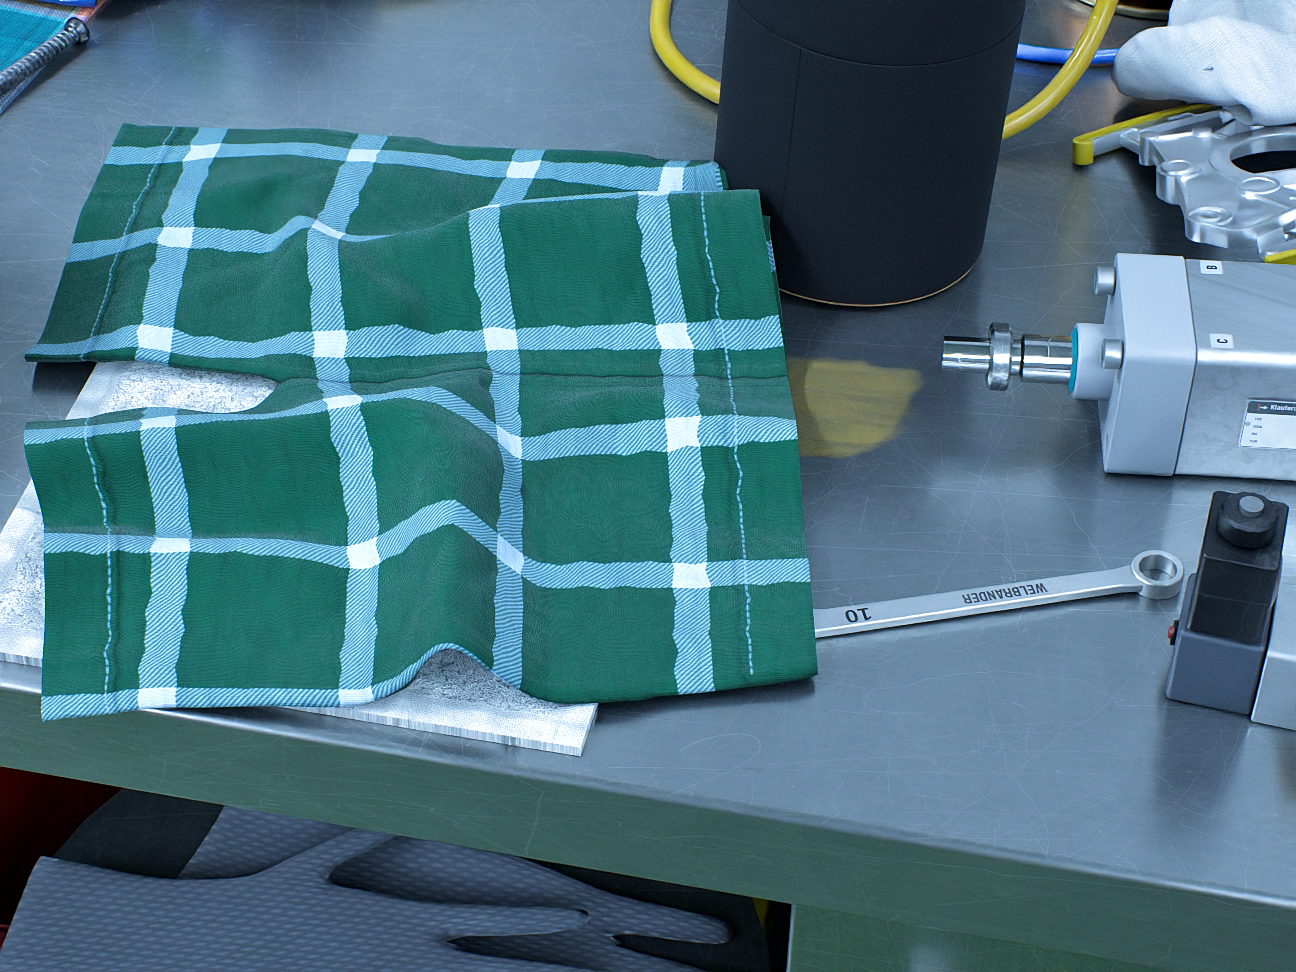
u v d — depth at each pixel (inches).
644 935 43.66
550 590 32.39
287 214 37.60
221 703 31.03
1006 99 36.15
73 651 31.53
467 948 43.44
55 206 38.51
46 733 31.98
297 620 31.83
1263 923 29.71
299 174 38.28
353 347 35.64
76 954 42.30
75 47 41.57
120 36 41.82
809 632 31.89
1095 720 31.37
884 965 32.83
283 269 36.53
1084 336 34.20
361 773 31.25
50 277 37.29
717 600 32.35
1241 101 38.74
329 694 31.08
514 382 35.28
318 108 40.44
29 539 33.16
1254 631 30.52
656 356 35.66
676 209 36.14
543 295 36.26
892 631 32.40
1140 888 29.75
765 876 30.96
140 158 39.14
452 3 42.67
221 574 32.10
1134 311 33.66
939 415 35.36
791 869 30.78
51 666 31.40
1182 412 33.67
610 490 33.69
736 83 35.92
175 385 35.38
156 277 36.45
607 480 33.82
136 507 33.21
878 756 30.90
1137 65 39.59
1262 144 38.98
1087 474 34.56
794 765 30.78
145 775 32.12
